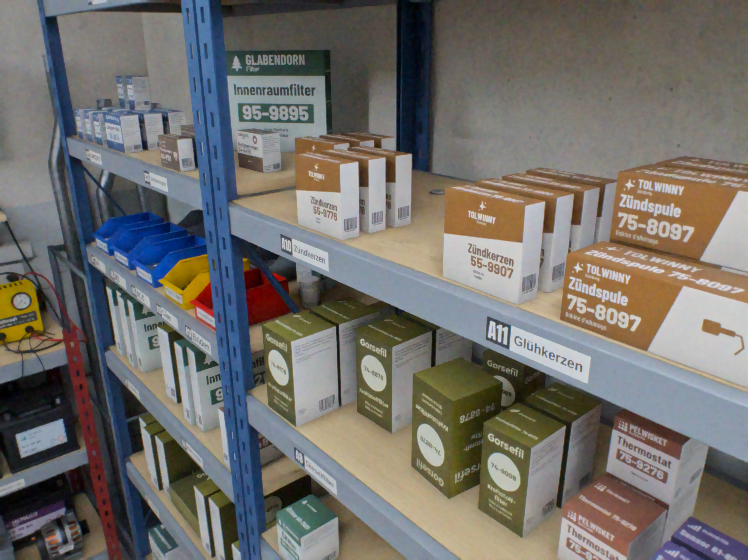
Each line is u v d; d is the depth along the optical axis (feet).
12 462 6.309
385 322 3.461
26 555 7.158
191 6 3.040
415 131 4.129
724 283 1.585
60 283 7.311
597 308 1.785
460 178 3.903
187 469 6.031
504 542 2.626
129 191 7.652
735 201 1.639
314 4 4.520
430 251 2.532
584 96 3.197
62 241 7.302
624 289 1.705
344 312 3.594
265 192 5.939
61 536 6.938
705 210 1.704
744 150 2.681
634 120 3.025
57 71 5.266
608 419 3.548
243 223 3.180
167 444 5.809
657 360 1.657
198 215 5.964
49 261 7.268
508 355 1.990
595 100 3.156
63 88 5.331
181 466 5.976
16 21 6.426
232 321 3.612
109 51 7.080
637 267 1.704
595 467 3.084
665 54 2.840
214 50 3.115
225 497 5.078
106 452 8.381
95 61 7.013
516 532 2.662
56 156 6.811
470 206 2.069
